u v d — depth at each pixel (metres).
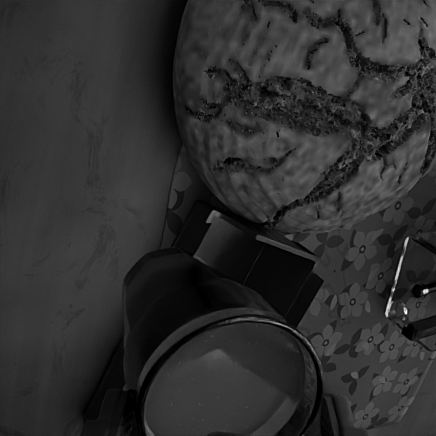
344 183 0.432
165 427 0.252
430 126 0.447
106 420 0.236
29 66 0.363
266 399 0.264
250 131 0.387
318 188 0.430
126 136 0.416
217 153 0.396
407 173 0.466
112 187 0.427
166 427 0.252
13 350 0.443
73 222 0.424
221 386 0.254
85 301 0.456
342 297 0.597
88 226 0.431
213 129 0.385
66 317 0.454
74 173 0.409
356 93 0.394
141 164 0.430
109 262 0.452
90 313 0.463
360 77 0.391
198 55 0.367
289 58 0.367
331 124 0.403
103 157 0.414
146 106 0.413
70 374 0.478
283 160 0.402
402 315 0.661
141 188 0.439
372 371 0.680
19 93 0.367
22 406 0.469
